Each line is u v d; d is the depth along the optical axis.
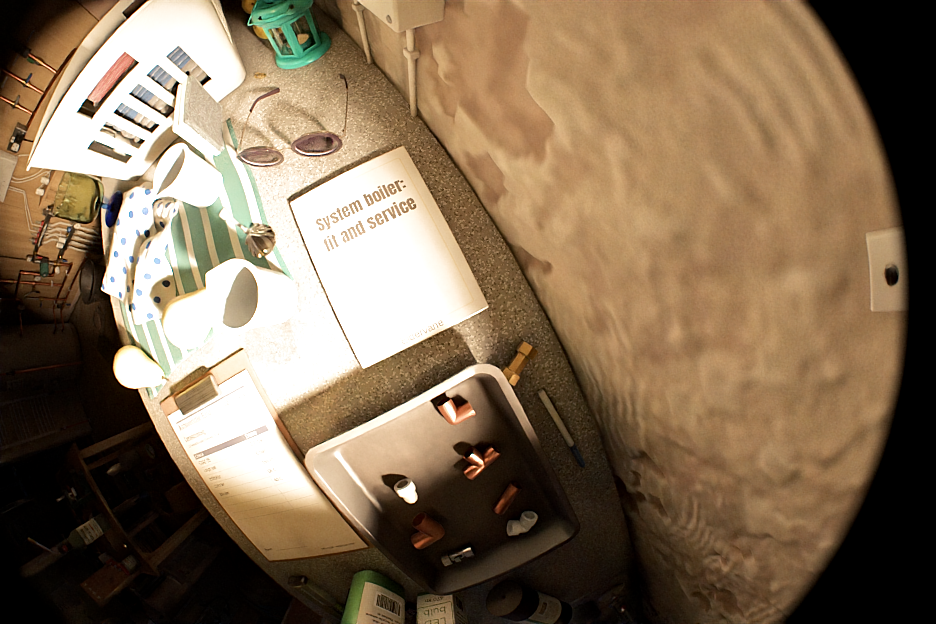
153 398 0.293
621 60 0.065
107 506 0.338
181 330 0.236
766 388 0.053
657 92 0.061
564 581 0.282
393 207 0.290
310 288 0.296
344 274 0.289
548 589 0.282
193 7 0.121
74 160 0.144
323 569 0.285
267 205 0.299
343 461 0.285
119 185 0.303
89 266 0.992
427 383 0.294
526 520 0.265
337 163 0.300
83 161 0.162
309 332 0.295
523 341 0.280
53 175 0.408
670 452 0.148
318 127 0.302
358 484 0.282
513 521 0.275
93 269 0.945
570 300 0.233
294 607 0.945
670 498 0.155
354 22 0.262
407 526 0.284
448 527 0.284
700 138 0.055
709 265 0.079
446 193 0.299
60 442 0.723
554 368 0.293
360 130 0.301
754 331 0.060
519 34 0.105
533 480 0.284
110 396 1.191
